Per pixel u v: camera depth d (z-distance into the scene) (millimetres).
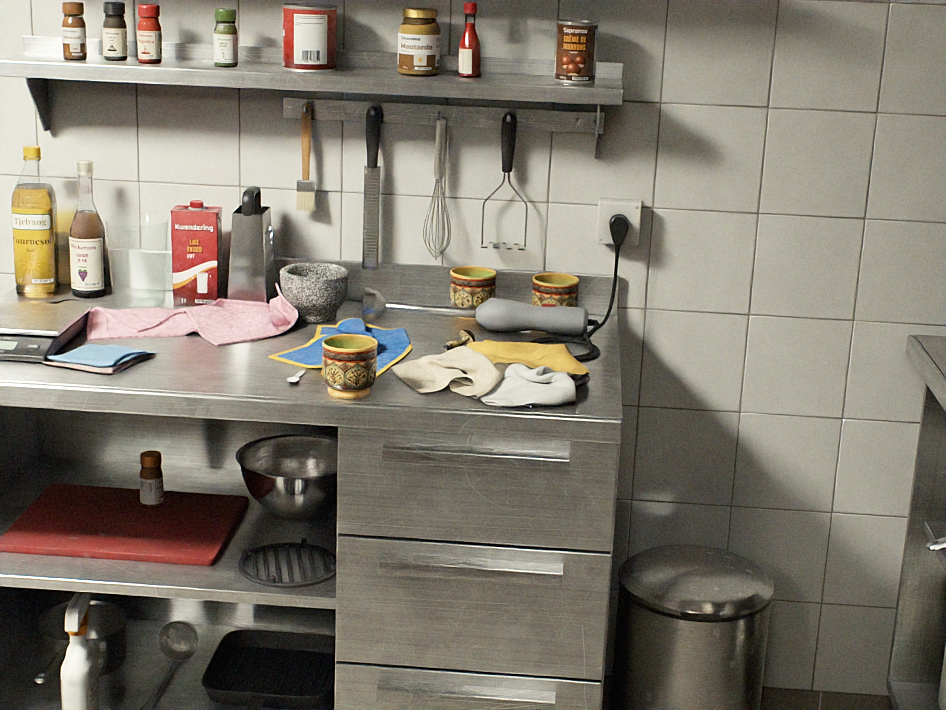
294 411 2454
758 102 2894
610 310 2954
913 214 2931
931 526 3027
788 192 2938
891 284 2974
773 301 3002
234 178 3018
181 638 3158
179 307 2959
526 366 2565
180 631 3156
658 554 3020
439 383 2555
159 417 3164
